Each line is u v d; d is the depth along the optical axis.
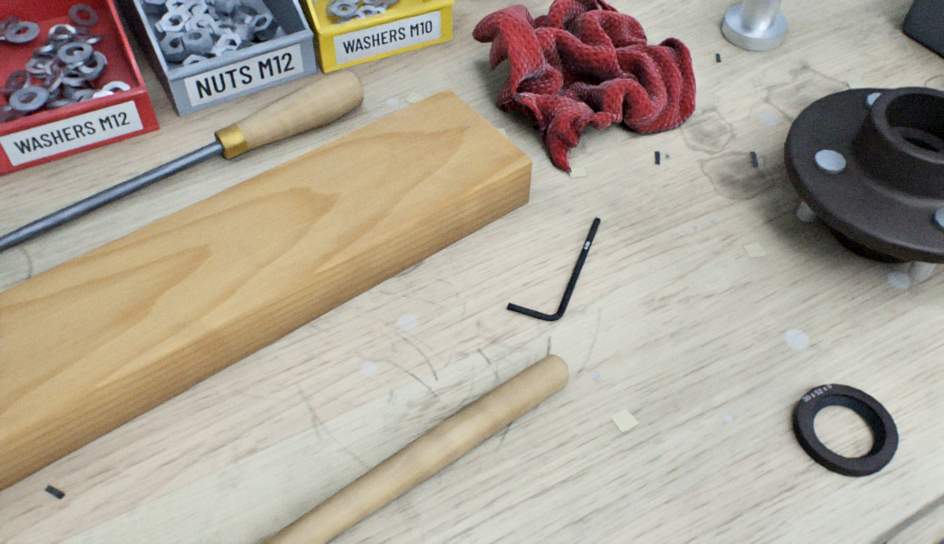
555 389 0.455
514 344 0.485
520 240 0.537
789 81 0.647
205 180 0.565
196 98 0.602
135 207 0.548
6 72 0.628
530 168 0.533
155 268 0.467
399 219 0.494
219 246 0.478
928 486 0.434
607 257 0.529
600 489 0.429
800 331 0.496
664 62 0.613
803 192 0.499
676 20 0.696
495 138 0.541
